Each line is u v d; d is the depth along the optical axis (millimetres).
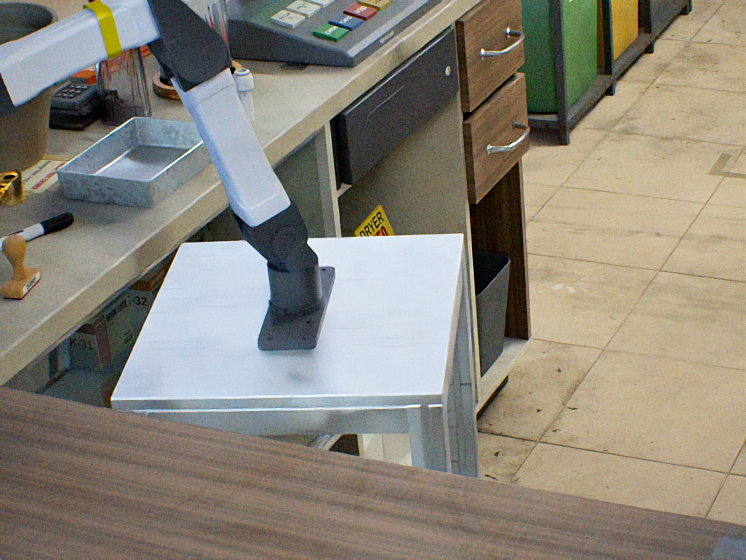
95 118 2755
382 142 2946
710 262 4239
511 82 3442
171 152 2605
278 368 2043
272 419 2004
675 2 5813
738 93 5218
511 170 3581
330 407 1990
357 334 2101
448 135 3287
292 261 2090
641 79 5380
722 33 5708
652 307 4060
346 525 1717
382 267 2255
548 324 4031
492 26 3304
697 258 4264
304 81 2836
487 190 3384
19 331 2136
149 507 1773
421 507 1735
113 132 2588
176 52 1918
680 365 3812
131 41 1908
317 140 2803
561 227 4483
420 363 2026
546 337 3978
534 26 4880
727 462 3455
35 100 2544
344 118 2814
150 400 2007
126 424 1925
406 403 1974
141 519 1755
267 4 2992
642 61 5523
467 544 1671
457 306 2222
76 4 6607
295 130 2680
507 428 3645
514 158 3491
